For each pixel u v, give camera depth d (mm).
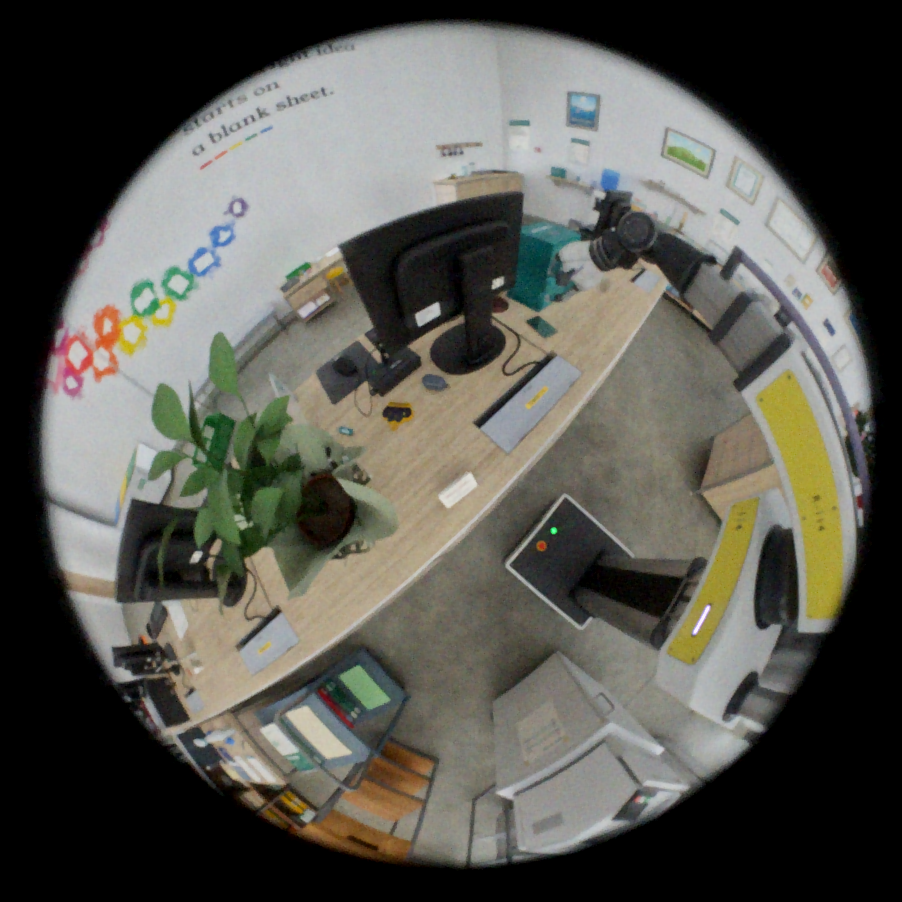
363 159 1405
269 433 212
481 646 1081
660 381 1608
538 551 1047
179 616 373
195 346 1587
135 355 870
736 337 123
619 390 1608
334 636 401
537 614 1123
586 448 1468
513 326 684
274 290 2035
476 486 512
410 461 548
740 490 790
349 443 583
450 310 501
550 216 2818
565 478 1411
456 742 776
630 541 1203
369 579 453
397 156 1582
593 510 1314
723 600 131
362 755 375
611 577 755
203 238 889
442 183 2110
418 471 537
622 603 569
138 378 1022
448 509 499
